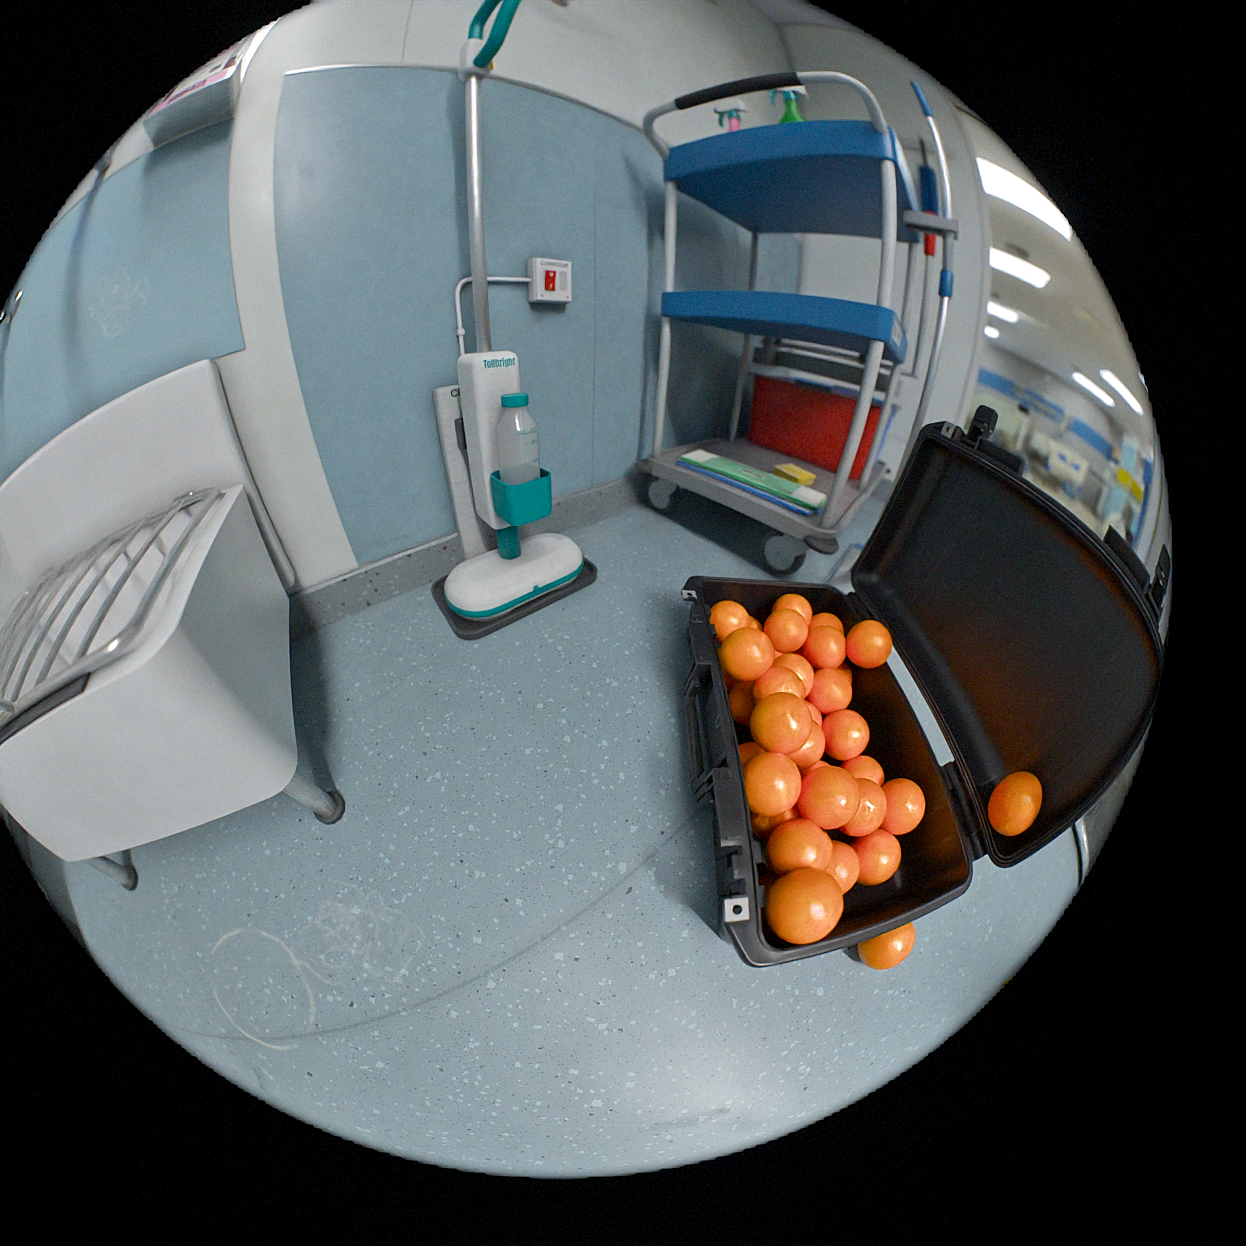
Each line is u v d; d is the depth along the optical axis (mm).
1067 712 107
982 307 514
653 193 583
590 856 336
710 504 1098
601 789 408
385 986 190
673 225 561
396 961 218
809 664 419
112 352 207
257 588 365
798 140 260
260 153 189
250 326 349
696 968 215
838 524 606
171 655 154
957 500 326
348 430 531
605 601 719
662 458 942
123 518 296
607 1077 116
